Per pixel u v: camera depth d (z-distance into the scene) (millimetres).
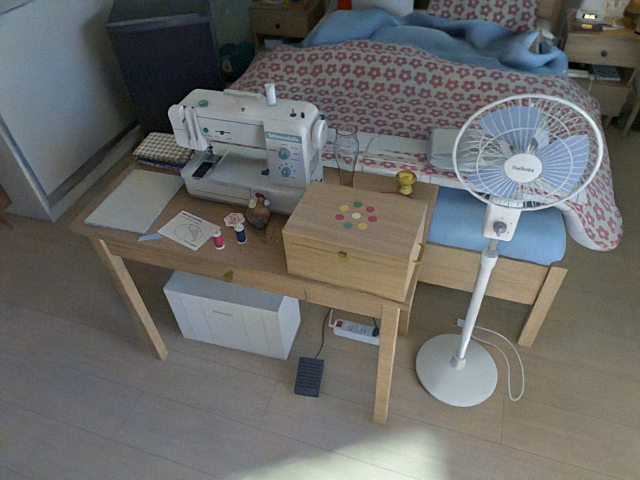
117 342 1967
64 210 2572
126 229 1352
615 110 2799
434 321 1970
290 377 1819
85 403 1780
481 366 1783
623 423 1638
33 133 2311
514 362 1821
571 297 2026
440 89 2128
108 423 1721
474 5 2643
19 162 2250
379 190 1432
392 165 1667
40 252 2366
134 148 2993
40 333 2017
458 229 1614
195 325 1872
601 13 2628
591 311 1971
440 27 2533
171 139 1582
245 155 1433
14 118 2200
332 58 2275
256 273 1232
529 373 1786
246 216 1375
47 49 2296
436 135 1699
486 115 1990
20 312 2102
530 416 1670
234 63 3333
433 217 1640
